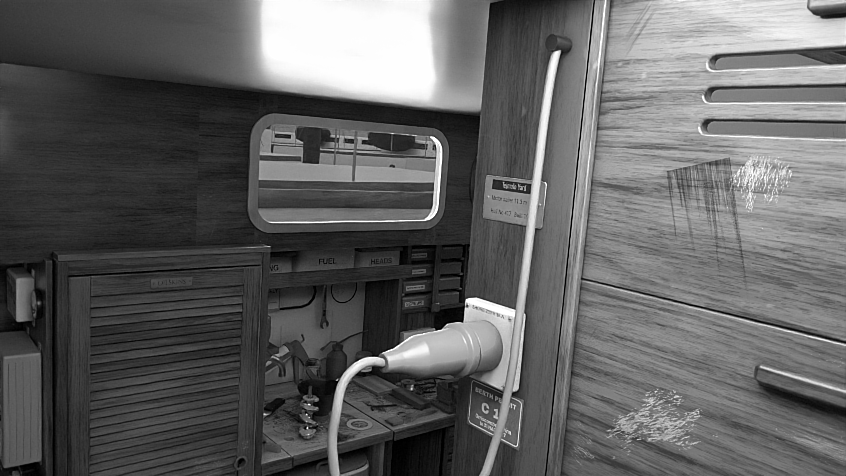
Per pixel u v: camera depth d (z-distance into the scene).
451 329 0.807
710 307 0.654
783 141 0.597
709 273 0.654
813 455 0.586
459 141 2.105
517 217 0.827
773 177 0.605
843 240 0.563
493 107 0.854
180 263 1.580
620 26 0.722
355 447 1.977
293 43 1.162
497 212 0.853
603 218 0.746
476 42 1.111
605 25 0.727
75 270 1.441
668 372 0.691
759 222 0.616
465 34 1.052
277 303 2.319
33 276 1.515
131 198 1.536
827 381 0.564
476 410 0.894
